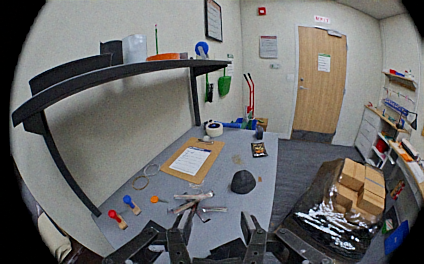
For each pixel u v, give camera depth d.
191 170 0.545
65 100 0.199
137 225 0.283
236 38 1.695
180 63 0.330
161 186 0.458
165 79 0.651
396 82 0.679
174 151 0.683
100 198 0.316
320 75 1.706
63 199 0.148
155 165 0.574
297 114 2.121
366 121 1.416
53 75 0.070
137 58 0.366
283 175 1.565
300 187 1.332
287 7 1.439
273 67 1.968
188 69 0.826
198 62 0.412
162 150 0.691
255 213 0.351
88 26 0.196
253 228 0.087
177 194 0.428
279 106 2.206
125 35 0.365
